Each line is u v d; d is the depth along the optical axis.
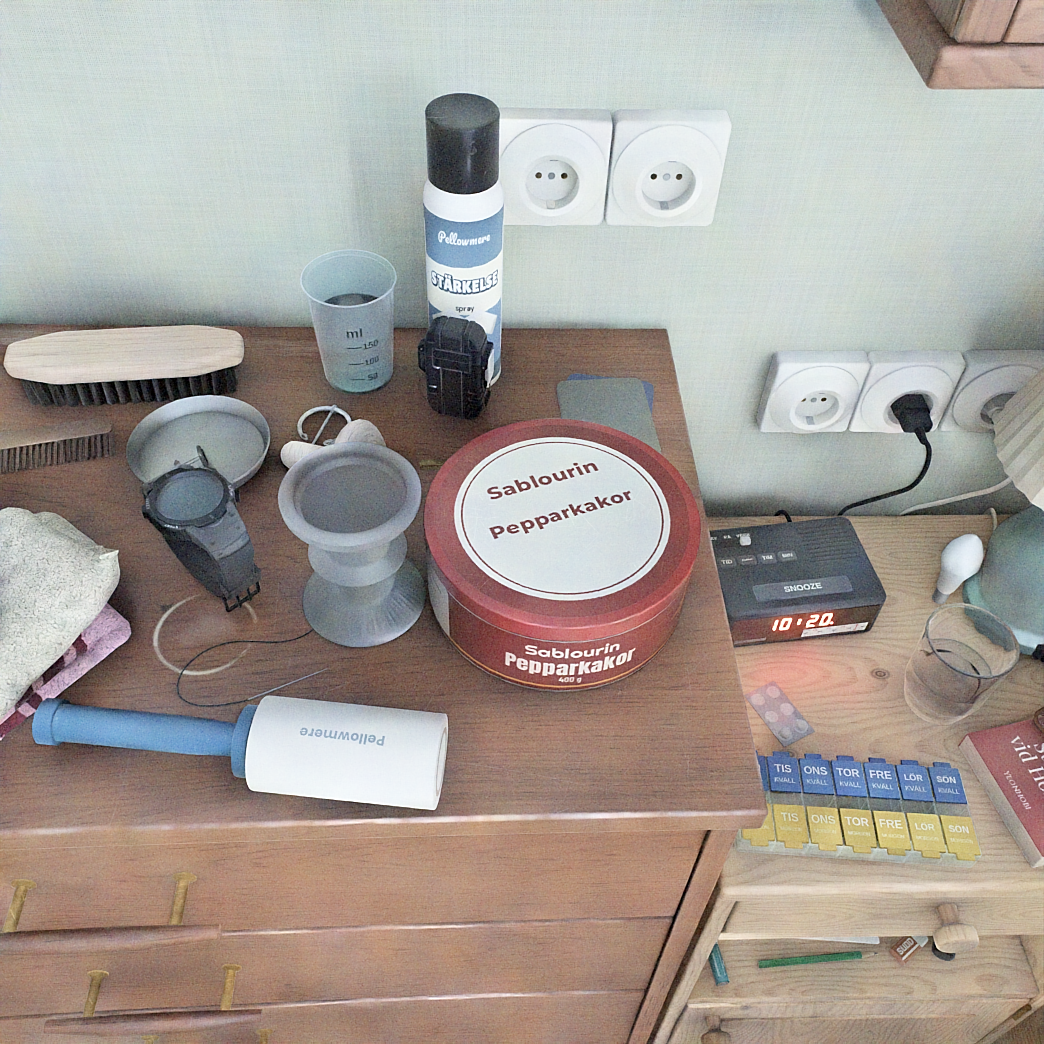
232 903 0.676
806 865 0.812
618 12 0.689
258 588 0.663
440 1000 0.849
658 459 0.663
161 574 0.676
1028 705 0.918
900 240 0.834
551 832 0.588
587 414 0.791
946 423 0.967
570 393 0.806
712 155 0.745
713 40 0.706
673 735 0.611
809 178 0.788
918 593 0.997
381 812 0.572
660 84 0.727
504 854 0.637
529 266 0.836
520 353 0.839
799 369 0.908
